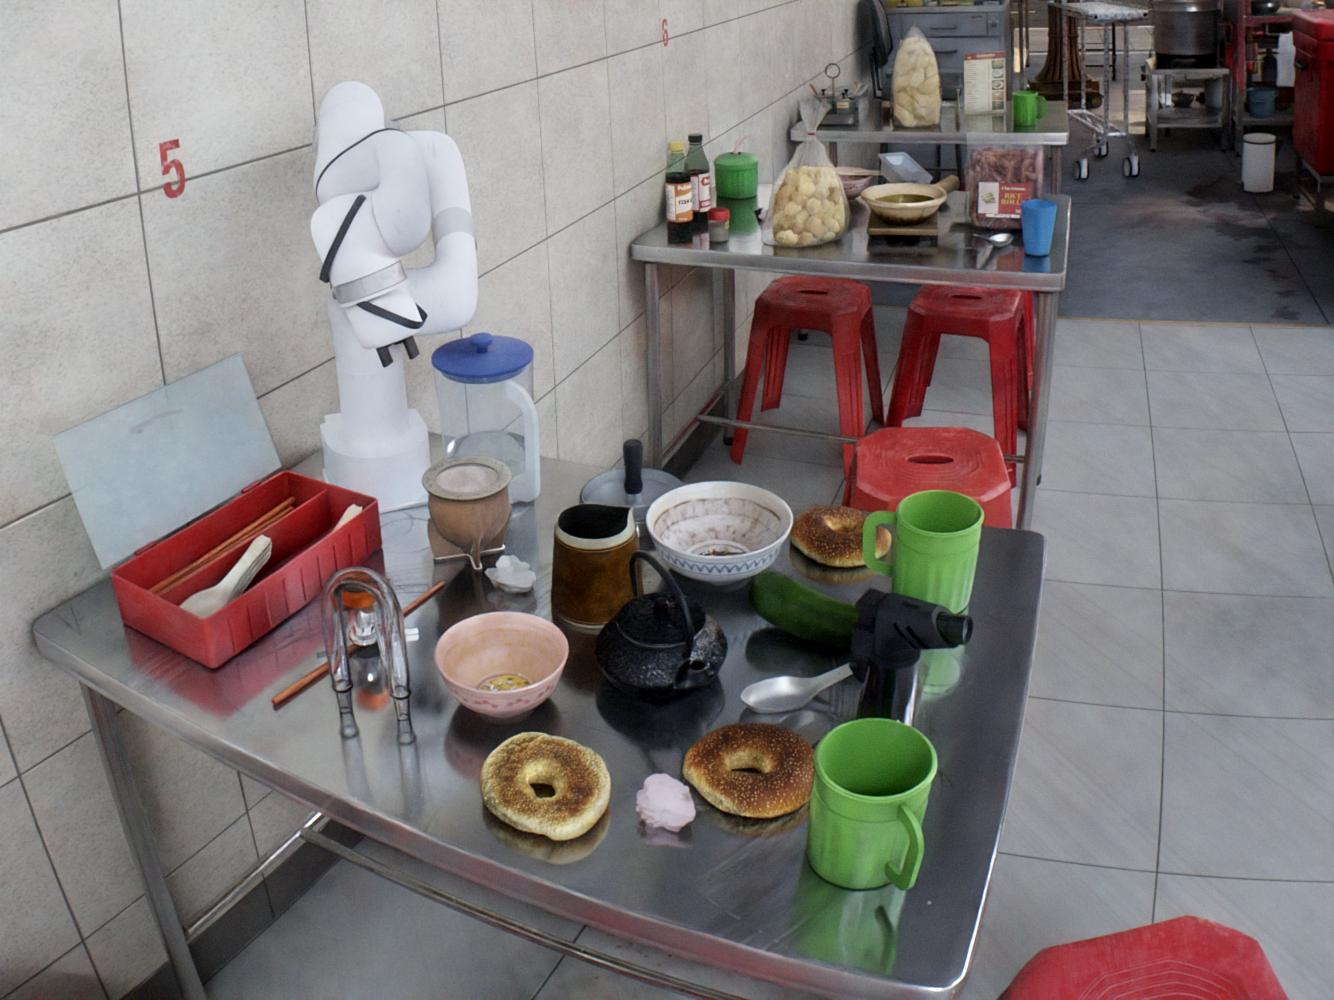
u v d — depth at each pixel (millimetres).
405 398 1178
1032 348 2674
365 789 684
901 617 627
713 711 739
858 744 587
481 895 1224
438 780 691
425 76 1554
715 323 2674
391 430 1154
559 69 1919
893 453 1664
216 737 753
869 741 586
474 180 1664
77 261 1022
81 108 1034
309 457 1287
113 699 836
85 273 1030
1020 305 2300
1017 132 2832
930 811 577
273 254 1269
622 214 2153
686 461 2507
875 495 1548
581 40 1999
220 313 1189
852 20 4236
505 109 1750
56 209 1003
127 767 940
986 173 1958
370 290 1023
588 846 605
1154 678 1393
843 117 3217
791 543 980
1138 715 1316
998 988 877
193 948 1052
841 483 2347
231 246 1209
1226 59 5119
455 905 1028
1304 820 947
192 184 1160
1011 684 693
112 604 953
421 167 1111
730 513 1008
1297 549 1605
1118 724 1312
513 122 1772
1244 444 2075
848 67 4146
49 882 894
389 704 791
